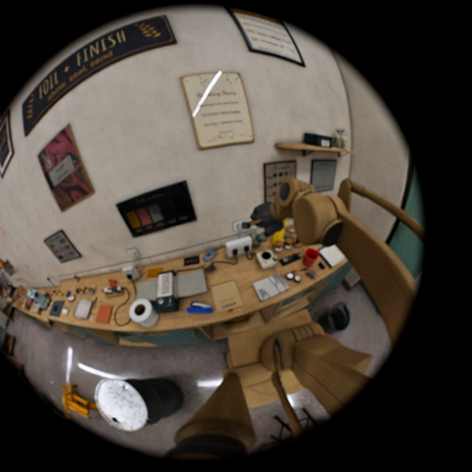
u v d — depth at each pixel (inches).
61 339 47.82
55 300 36.88
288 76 14.65
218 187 33.14
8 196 17.75
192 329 32.26
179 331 32.54
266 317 44.15
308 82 14.15
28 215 25.88
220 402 2.27
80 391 20.82
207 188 33.00
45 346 37.87
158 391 23.08
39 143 15.65
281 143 26.73
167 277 35.04
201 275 35.49
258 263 35.56
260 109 21.96
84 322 28.95
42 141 15.84
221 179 32.01
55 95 9.20
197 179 31.41
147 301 29.19
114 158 25.40
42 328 51.08
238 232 42.12
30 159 16.66
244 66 14.76
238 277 33.91
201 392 30.19
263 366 11.66
